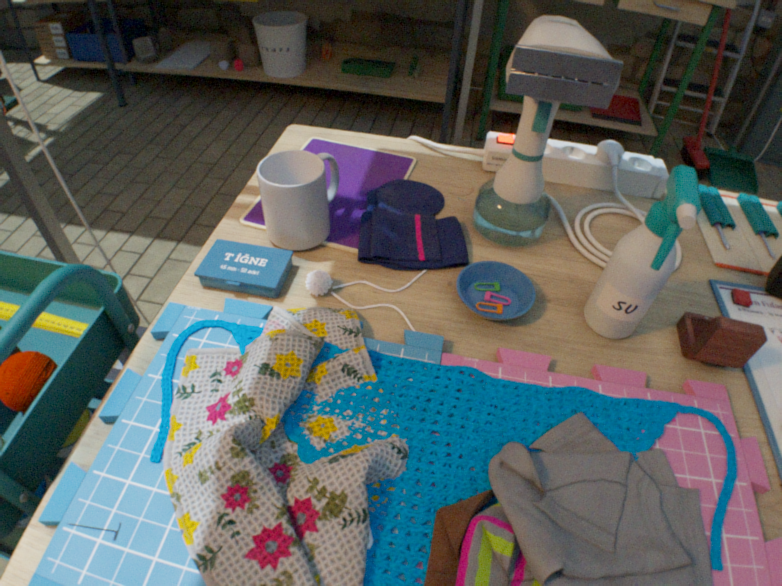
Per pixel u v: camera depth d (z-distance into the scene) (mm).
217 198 1873
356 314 505
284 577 316
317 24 2632
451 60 1946
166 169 2010
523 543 316
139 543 338
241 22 2690
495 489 358
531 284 535
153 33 2812
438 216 648
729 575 335
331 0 2516
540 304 544
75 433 688
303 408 421
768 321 538
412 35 2595
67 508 350
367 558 338
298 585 312
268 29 2060
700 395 453
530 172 554
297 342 440
